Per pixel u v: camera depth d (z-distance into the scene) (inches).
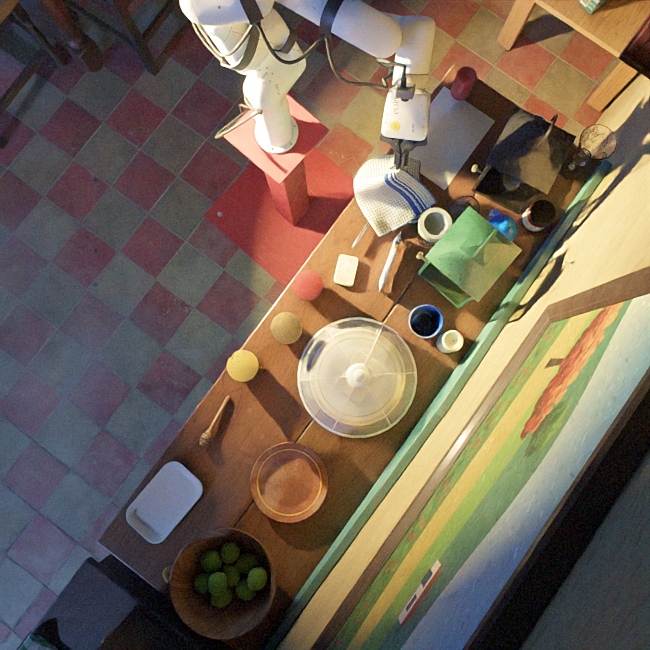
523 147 50.94
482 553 24.45
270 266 94.72
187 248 95.55
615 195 49.40
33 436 91.92
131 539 56.78
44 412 92.36
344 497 57.34
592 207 54.86
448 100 62.17
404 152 52.38
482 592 22.14
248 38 51.11
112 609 57.51
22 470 91.29
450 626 22.70
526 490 24.60
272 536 56.88
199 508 57.15
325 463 57.71
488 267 50.19
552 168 51.91
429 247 60.31
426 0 100.85
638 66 56.11
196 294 94.67
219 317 94.24
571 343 31.88
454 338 56.10
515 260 60.19
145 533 56.40
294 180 78.16
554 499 21.79
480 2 100.84
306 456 57.34
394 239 60.39
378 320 59.39
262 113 58.39
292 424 58.14
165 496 57.02
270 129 61.97
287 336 55.35
